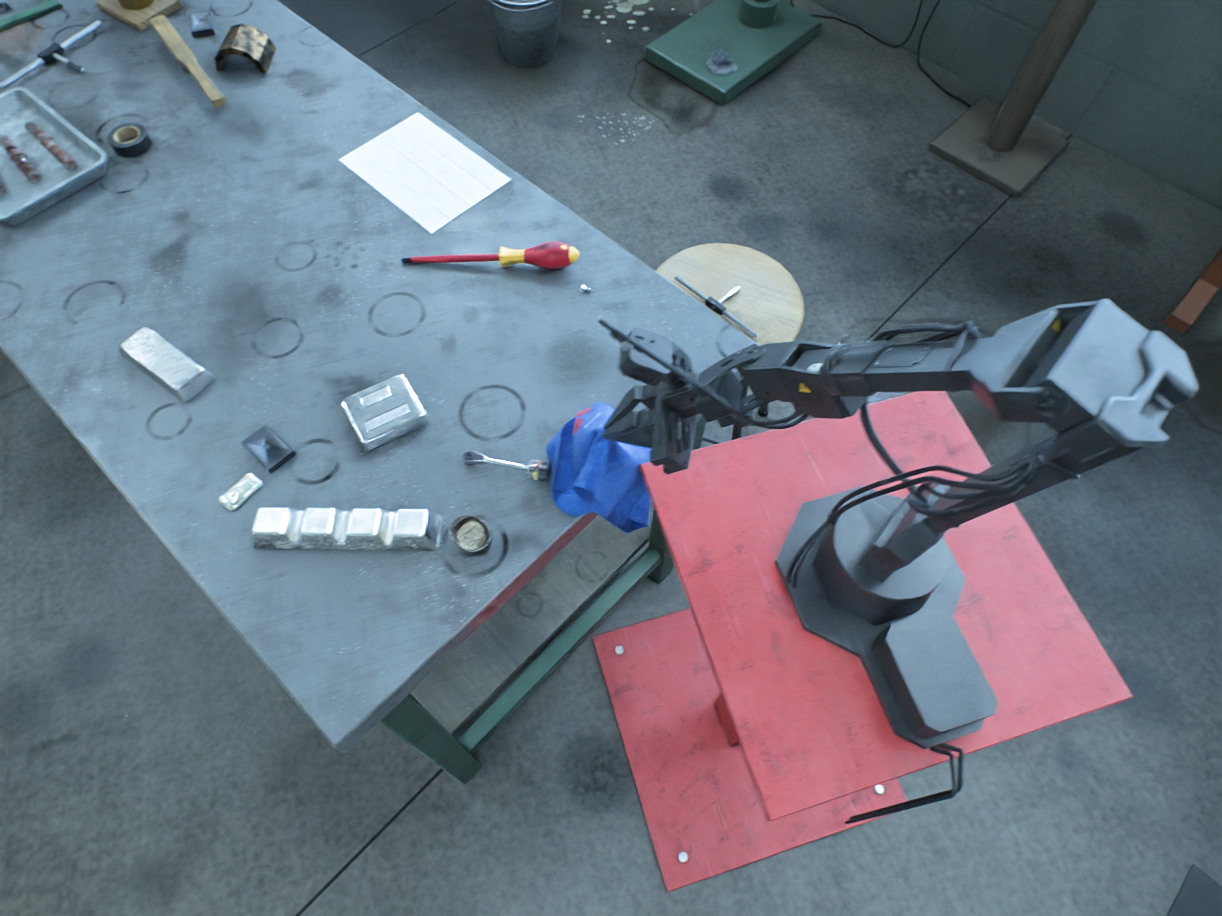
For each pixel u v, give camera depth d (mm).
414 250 1183
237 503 965
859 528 851
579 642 1635
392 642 889
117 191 1236
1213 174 2463
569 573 1670
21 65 1385
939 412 1024
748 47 2805
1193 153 2464
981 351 583
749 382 780
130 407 1039
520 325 1115
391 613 905
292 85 1369
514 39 2720
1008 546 932
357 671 872
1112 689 850
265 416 1035
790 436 1003
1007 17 2590
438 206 1227
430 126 1319
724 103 2727
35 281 1143
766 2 2805
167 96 1350
